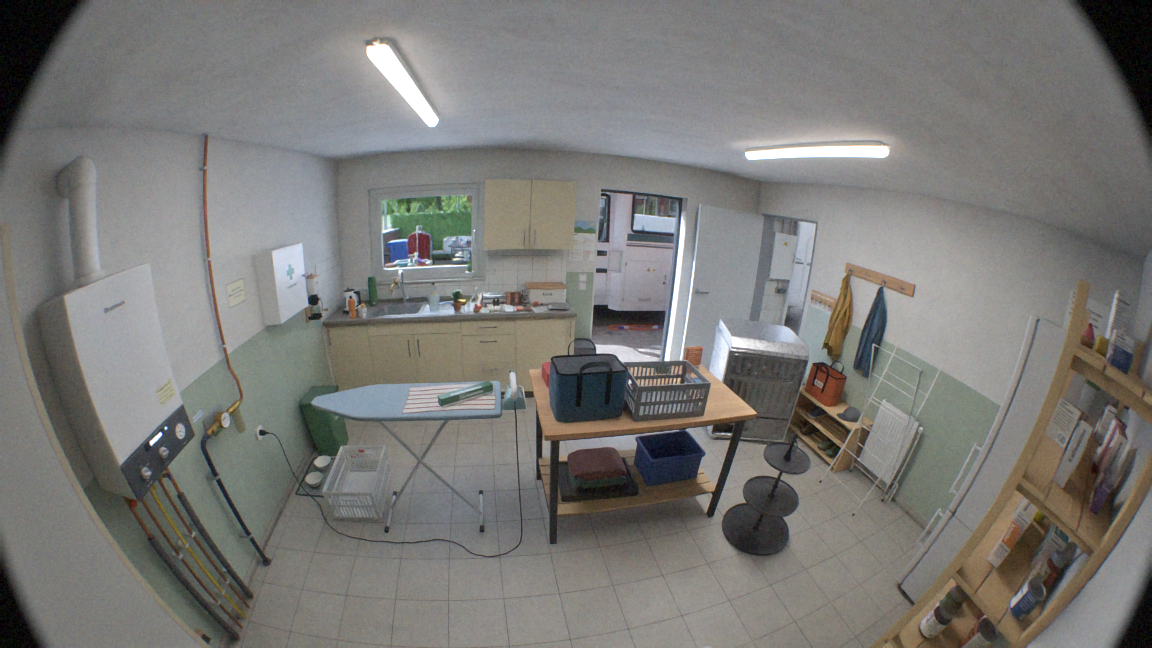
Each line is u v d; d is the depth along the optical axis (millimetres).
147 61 265
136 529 633
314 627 1264
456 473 2650
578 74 1238
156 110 527
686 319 4271
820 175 2562
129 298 595
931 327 1998
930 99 614
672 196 3939
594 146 3062
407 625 1447
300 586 1467
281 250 1930
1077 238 656
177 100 562
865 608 1441
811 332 3396
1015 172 670
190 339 1200
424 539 2023
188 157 960
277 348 2151
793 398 2981
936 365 1961
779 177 3263
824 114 1154
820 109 1114
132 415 603
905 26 365
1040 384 787
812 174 2622
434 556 1914
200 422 1247
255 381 1843
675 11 660
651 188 3737
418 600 1608
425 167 3187
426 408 1834
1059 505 265
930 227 1884
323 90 1060
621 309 5869
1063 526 242
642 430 1847
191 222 1112
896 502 2229
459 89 1389
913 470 2113
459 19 723
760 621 1533
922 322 2082
